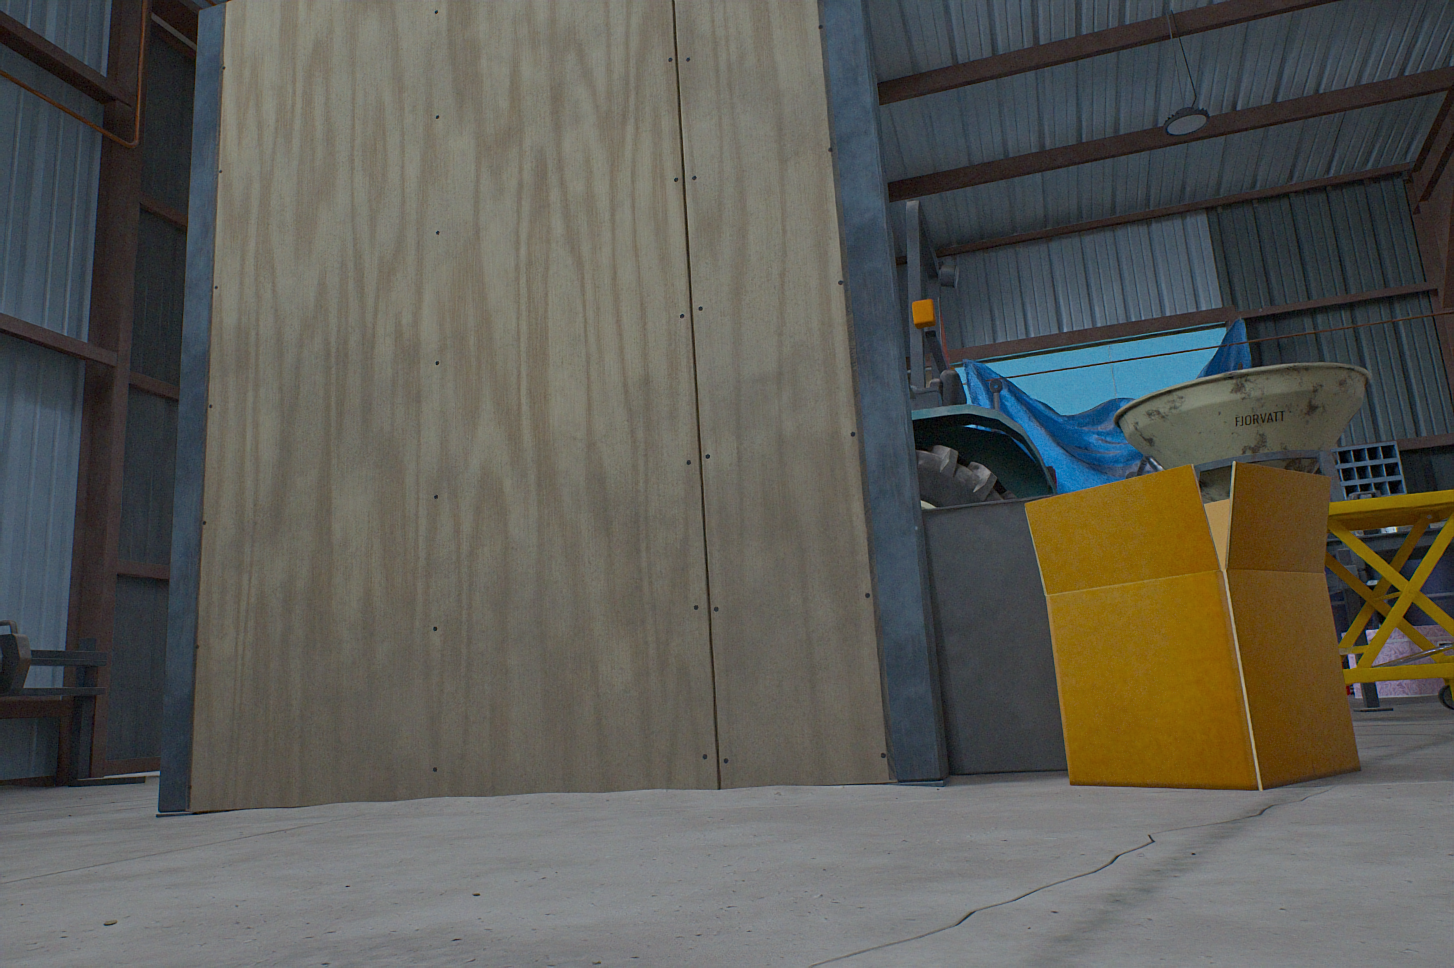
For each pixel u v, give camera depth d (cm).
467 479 215.0
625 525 202.1
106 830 198.7
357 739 211.6
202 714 224.4
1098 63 798.0
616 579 200.6
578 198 219.3
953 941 67.1
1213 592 147.3
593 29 226.2
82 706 434.8
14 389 453.7
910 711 179.3
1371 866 82.9
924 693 179.1
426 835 152.3
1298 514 158.3
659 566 198.4
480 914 87.2
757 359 200.1
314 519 224.8
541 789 197.4
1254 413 377.1
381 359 227.2
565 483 207.8
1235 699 143.6
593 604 201.1
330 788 211.4
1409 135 880.7
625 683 196.1
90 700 438.7
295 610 222.0
